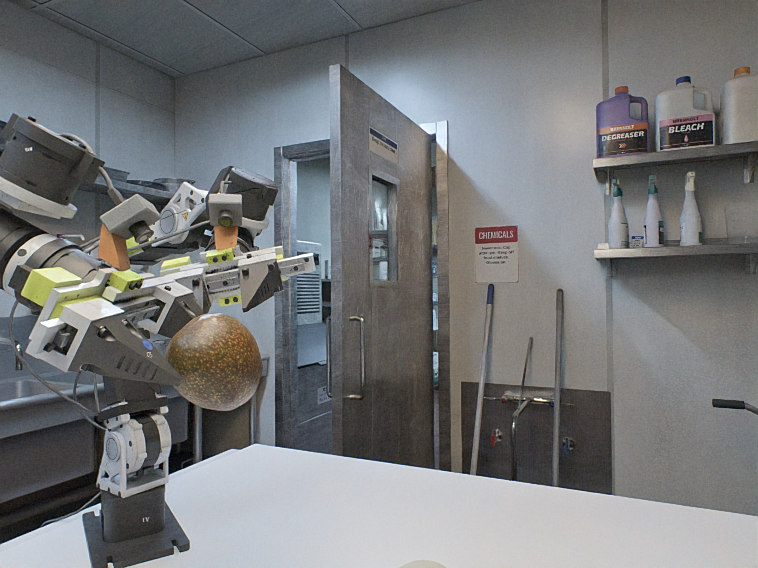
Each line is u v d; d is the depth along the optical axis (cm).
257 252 60.0
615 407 213.0
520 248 230.4
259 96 294.7
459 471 241.3
